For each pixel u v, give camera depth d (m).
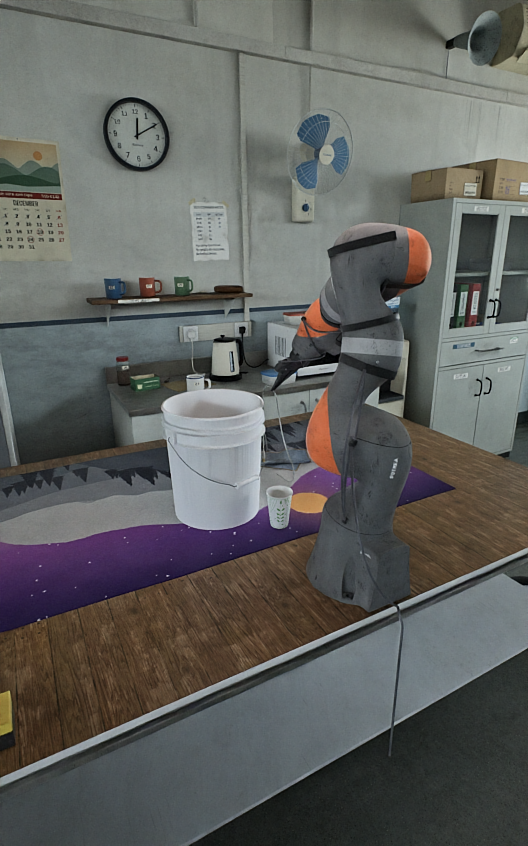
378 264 0.993
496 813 1.338
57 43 2.069
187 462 1.352
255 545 1.336
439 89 2.973
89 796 1.172
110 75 2.190
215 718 1.367
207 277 2.658
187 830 1.101
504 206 2.925
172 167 2.418
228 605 1.113
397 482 1.051
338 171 2.624
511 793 1.387
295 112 2.629
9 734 0.787
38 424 2.463
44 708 0.863
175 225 2.503
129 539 1.370
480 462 1.859
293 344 1.483
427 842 1.274
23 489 1.671
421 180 2.971
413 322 3.150
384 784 1.414
